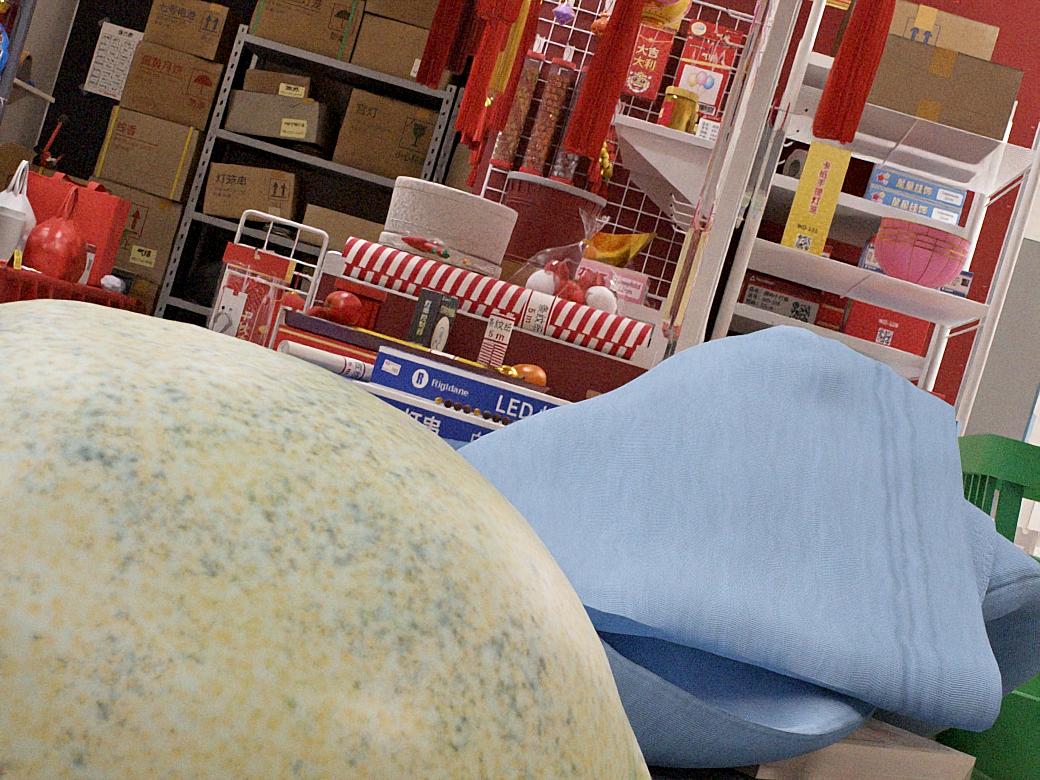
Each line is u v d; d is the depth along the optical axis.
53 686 0.145
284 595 0.153
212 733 0.147
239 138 8.287
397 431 0.174
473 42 4.121
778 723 0.472
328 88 8.734
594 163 5.285
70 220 5.465
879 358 5.354
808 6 6.186
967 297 6.138
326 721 0.150
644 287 4.581
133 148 8.408
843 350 0.560
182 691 0.147
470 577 0.163
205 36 8.397
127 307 5.976
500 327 3.487
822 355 0.550
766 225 6.189
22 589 0.147
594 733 0.171
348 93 8.727
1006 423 7.238
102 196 5.910
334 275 3.656
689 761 0.454
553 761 0.164
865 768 0.528
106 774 0.144
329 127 8.488
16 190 5.467
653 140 4.494
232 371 0.169
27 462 0.152
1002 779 0.617
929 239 4.496
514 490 0.502
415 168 8.290
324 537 0.157
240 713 0.148
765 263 4.997
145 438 0.156
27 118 8.652
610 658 0.430
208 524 0.154
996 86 4.457
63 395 0.158
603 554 0.489
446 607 0.160
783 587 0.489
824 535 0.507
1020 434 7.234
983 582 0.530
